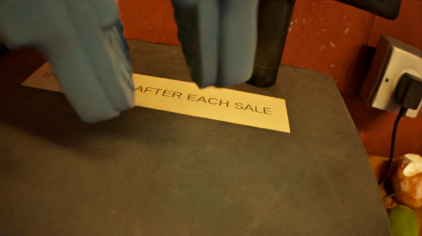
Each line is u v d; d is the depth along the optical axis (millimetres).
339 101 168
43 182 91
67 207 86
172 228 86
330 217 96
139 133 121
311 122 145
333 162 121
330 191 106
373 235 89
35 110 123
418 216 324
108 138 115
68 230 81
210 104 145
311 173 114
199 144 120
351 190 108
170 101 142
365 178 114
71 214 85
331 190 107
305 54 360
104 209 88
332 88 181
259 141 127
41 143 106
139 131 122
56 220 82
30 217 81
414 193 315
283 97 161
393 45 278
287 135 133
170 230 86
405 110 293
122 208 89
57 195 88
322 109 157
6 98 127
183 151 116
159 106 138
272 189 105
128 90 53
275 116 143
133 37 375
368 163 124
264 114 144
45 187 89
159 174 104
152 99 142
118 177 100
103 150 109
